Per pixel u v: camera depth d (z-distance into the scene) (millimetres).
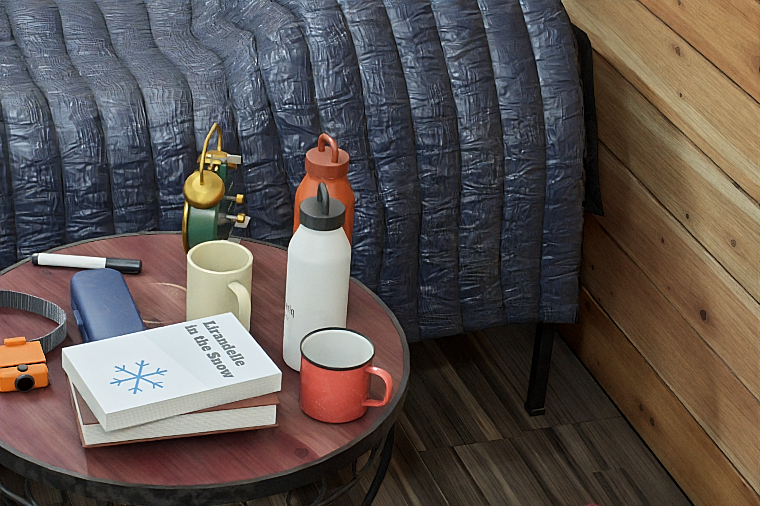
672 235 2859
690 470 2887
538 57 2675
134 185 2472
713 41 2675
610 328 3106
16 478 2828
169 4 2816
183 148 2483
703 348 2804
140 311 2231
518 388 3148
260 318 2237
